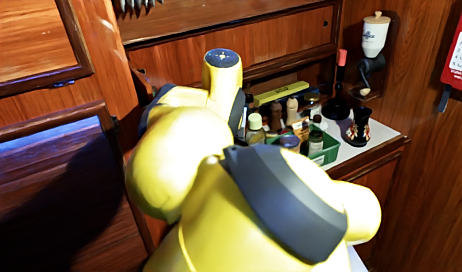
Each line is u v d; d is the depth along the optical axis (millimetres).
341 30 1424
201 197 259
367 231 510
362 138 1233
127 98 662
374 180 1316
